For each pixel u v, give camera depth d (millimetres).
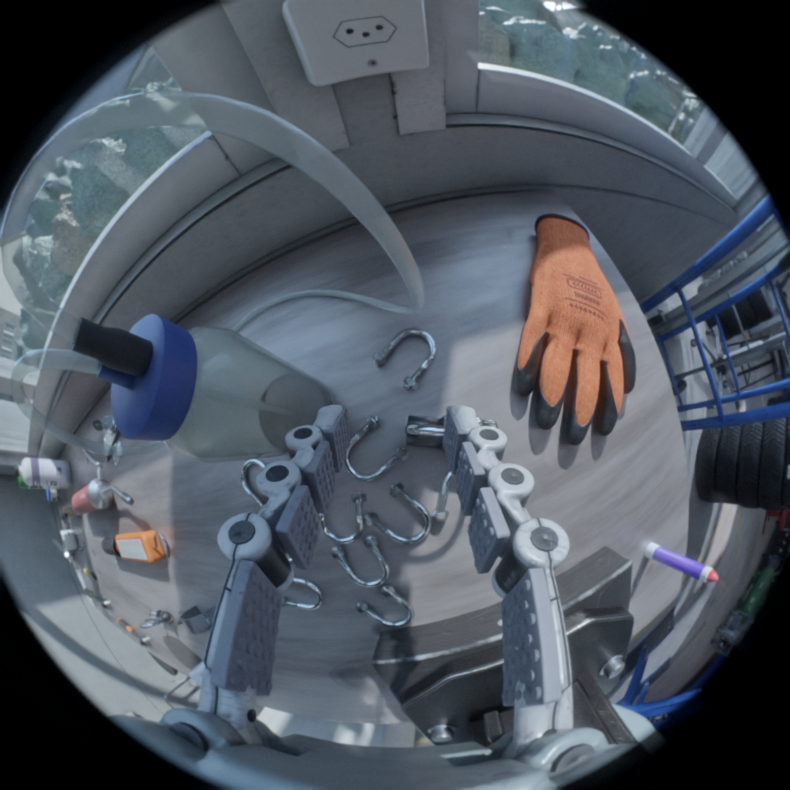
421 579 182
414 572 184
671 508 146
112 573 224
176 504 224
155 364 58
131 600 208
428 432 140
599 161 167
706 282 773
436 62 71
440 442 180
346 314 232
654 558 126
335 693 156
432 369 212
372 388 216
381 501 199
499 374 204
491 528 53
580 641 88
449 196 251
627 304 196
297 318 238
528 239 224
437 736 67
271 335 239
